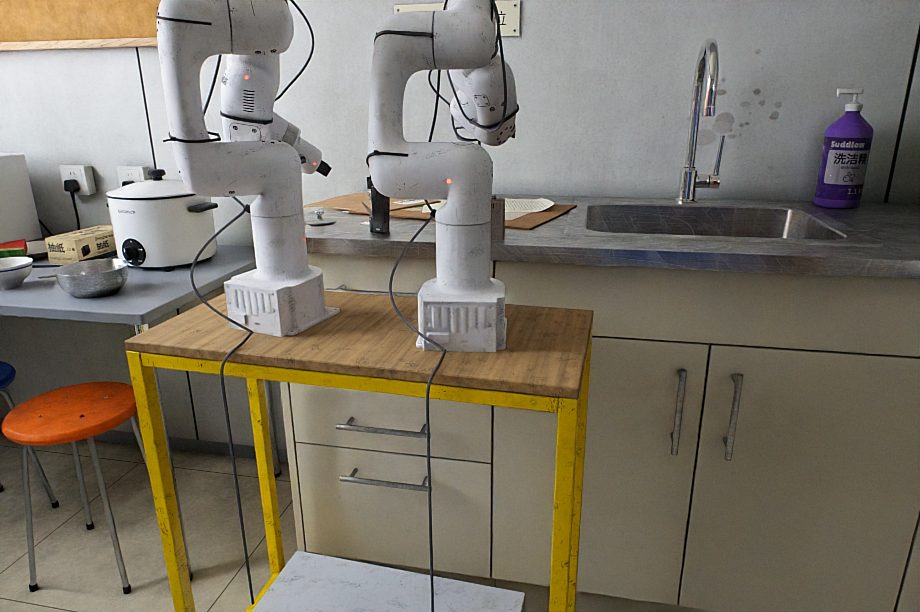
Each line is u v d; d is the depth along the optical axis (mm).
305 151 1102
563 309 1065
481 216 877
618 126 1566
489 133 1104
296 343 927
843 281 1041
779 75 1459
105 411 1511
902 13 1373
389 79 880
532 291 1160
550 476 1271
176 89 834
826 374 1094
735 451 1172
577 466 1132
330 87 1689
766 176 1530
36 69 1856
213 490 1961
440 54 896
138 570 1629
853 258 991
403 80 907
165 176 1875
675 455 1153
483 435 1275
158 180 1639
